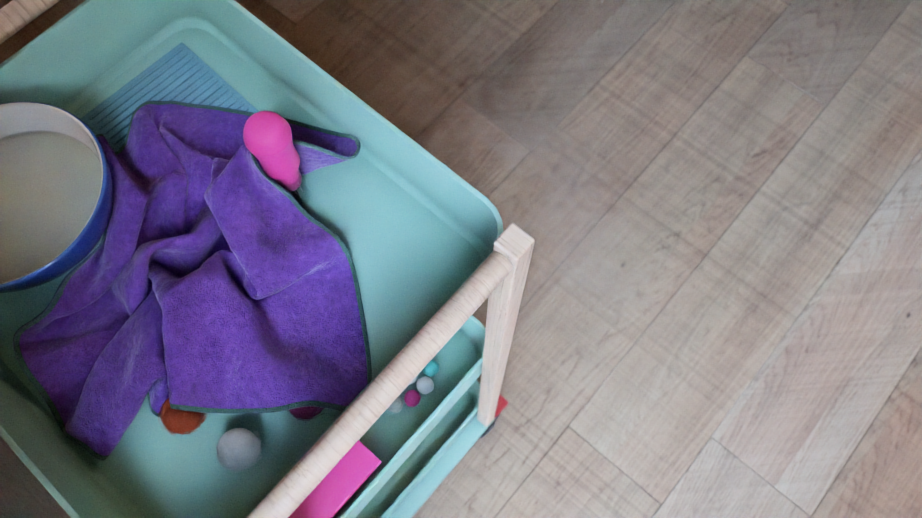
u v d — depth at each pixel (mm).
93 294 509
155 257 532
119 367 486
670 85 1417
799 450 1151
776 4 1491
